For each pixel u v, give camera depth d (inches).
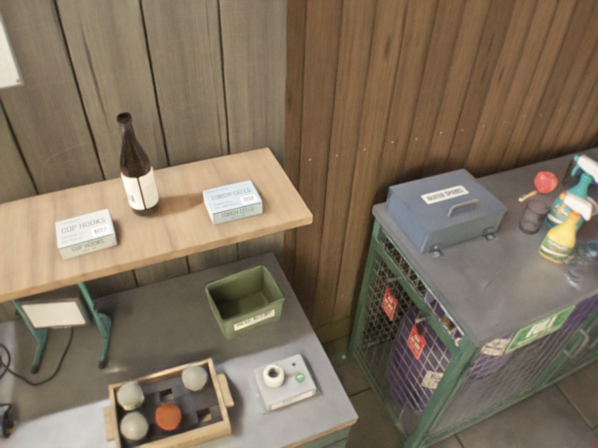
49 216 36.74
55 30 31.03
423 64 52.62
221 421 38.25
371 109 53.77
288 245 64.24
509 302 48.32
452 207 51.96
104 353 43.65
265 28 37.11
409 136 59.29
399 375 66.78
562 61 61.00
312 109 50.58
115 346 44.92
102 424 38.91
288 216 37.50
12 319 46.62
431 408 58.64
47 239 34.76
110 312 47.98
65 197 38.60
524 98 63.18
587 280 50.82
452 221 52.10
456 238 54.08
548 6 53.59
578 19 56.88
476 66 55.49
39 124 34.93
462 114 60.13
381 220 58.58
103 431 38.44
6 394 40.37
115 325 46.79
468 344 47.74
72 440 37.65
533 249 54.48
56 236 35.04
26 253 33.58
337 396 41.75
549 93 64.38
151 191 35.53
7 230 35.36
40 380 41.69
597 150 72.31
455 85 56.42
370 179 61.84
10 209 37.26
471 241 55.28
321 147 54.86
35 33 30.61
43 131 35.42
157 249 34.34
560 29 57.00
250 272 48.17
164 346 45.17
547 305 48.05
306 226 62.82
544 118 67.98
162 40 34.57
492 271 51.66
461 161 66.98
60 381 41.75
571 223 49.37
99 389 41.39
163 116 38.78
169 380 40.93
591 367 82.26
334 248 68.60
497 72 57.52
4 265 32.59
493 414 75.59
